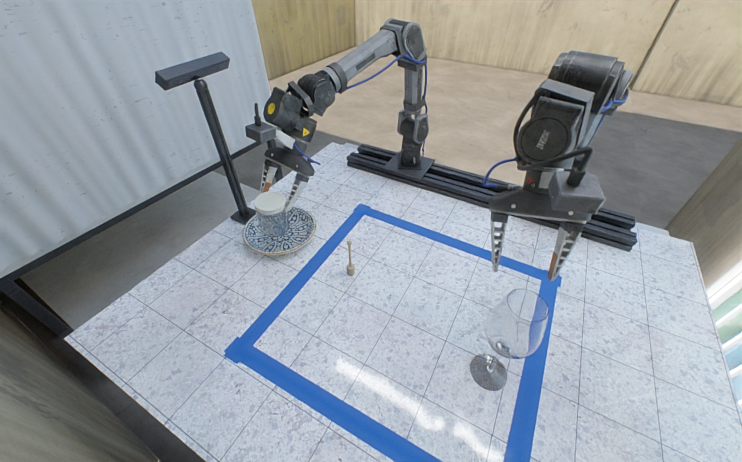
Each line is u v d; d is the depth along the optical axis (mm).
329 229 910
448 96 4027
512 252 845
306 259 824
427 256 834
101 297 1474
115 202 1158
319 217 950
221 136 776
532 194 443
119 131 1099
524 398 575
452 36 5004
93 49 965
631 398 576
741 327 1245
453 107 3761
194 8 1167
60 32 893
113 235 1783
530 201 445
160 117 1193
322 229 910
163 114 1200
